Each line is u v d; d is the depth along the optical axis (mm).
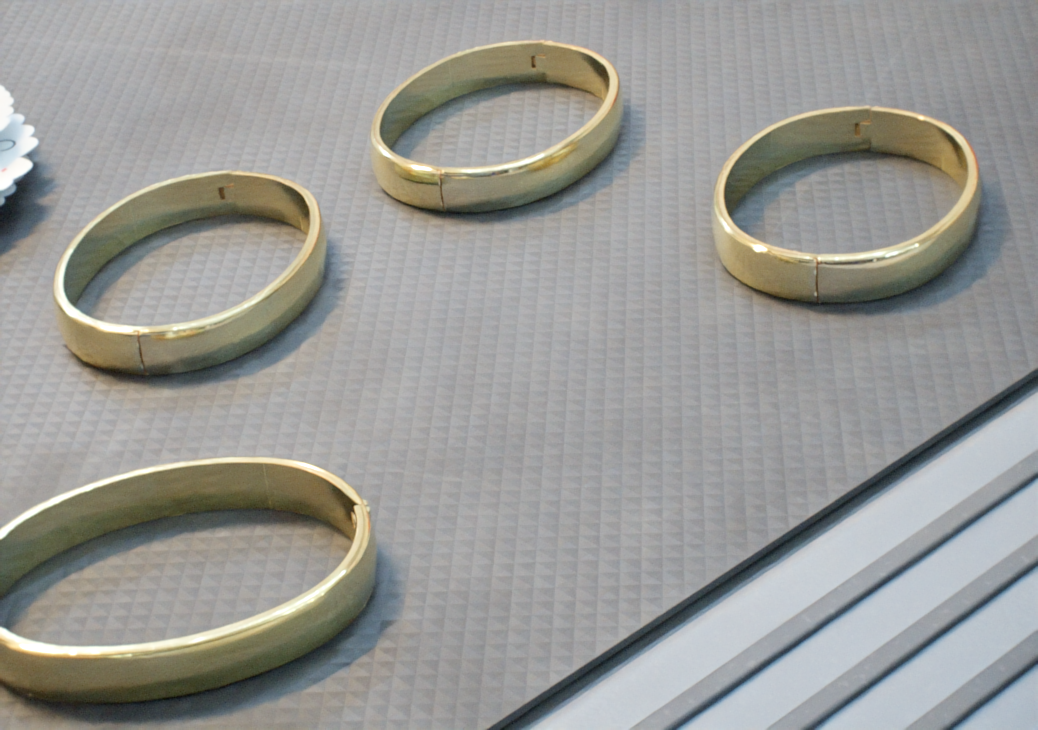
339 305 445
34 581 378
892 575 350
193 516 389
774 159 474
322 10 569
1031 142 476
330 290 450
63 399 425
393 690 346
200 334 425
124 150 512
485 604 362
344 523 379
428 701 343
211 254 467
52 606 371
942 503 366
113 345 426
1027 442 378
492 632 355
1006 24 526
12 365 437
